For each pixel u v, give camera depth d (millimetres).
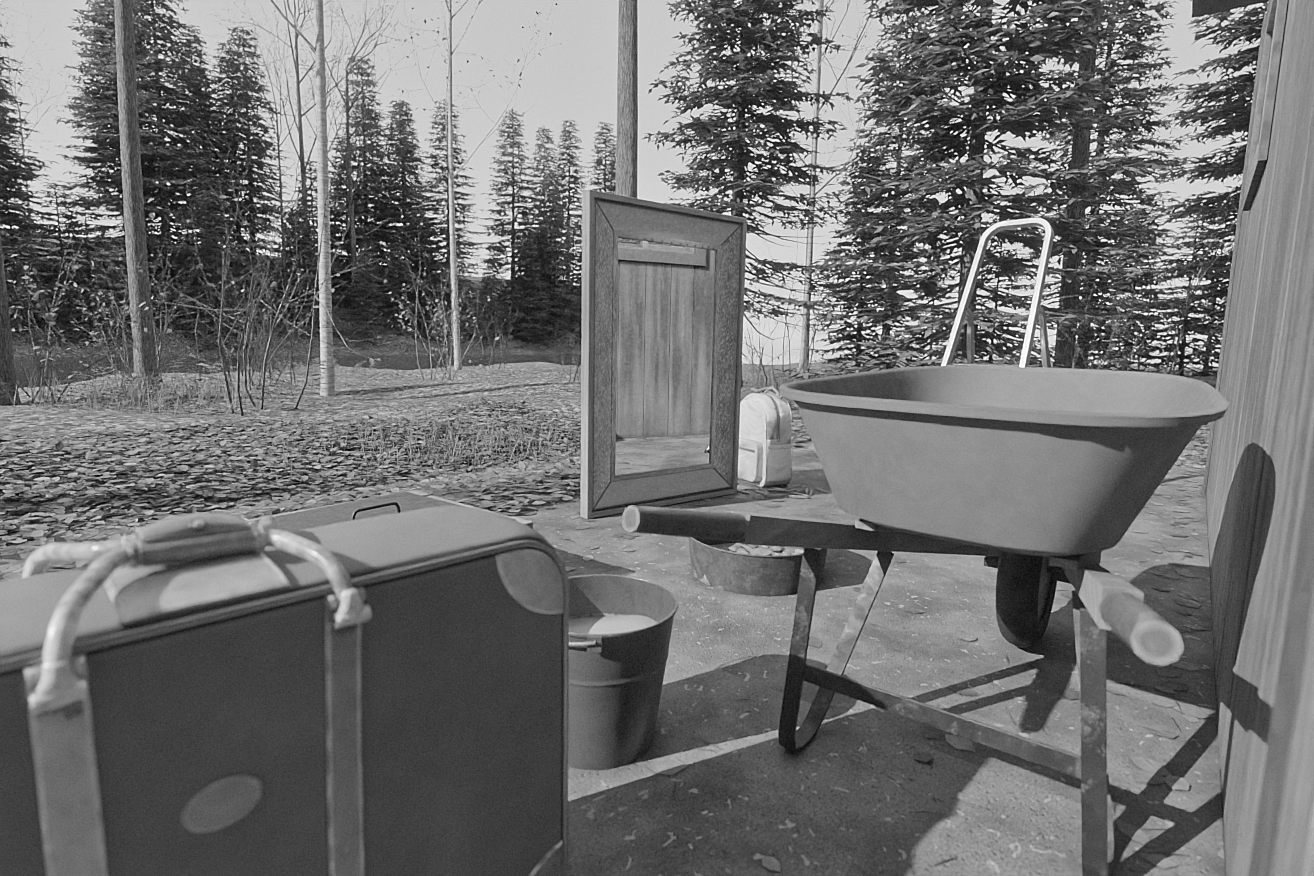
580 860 918
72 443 4722
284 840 585
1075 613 1058
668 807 1026
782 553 2151
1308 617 407
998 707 1331
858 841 964
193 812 531
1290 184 1201
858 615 1241
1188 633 1699
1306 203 952
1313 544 419
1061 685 1423
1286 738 428
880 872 909
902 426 925
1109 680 1449
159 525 575
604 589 1302
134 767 503
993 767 1141
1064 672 1480
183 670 519
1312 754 360
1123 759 1171
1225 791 1045
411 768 666
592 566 2097
